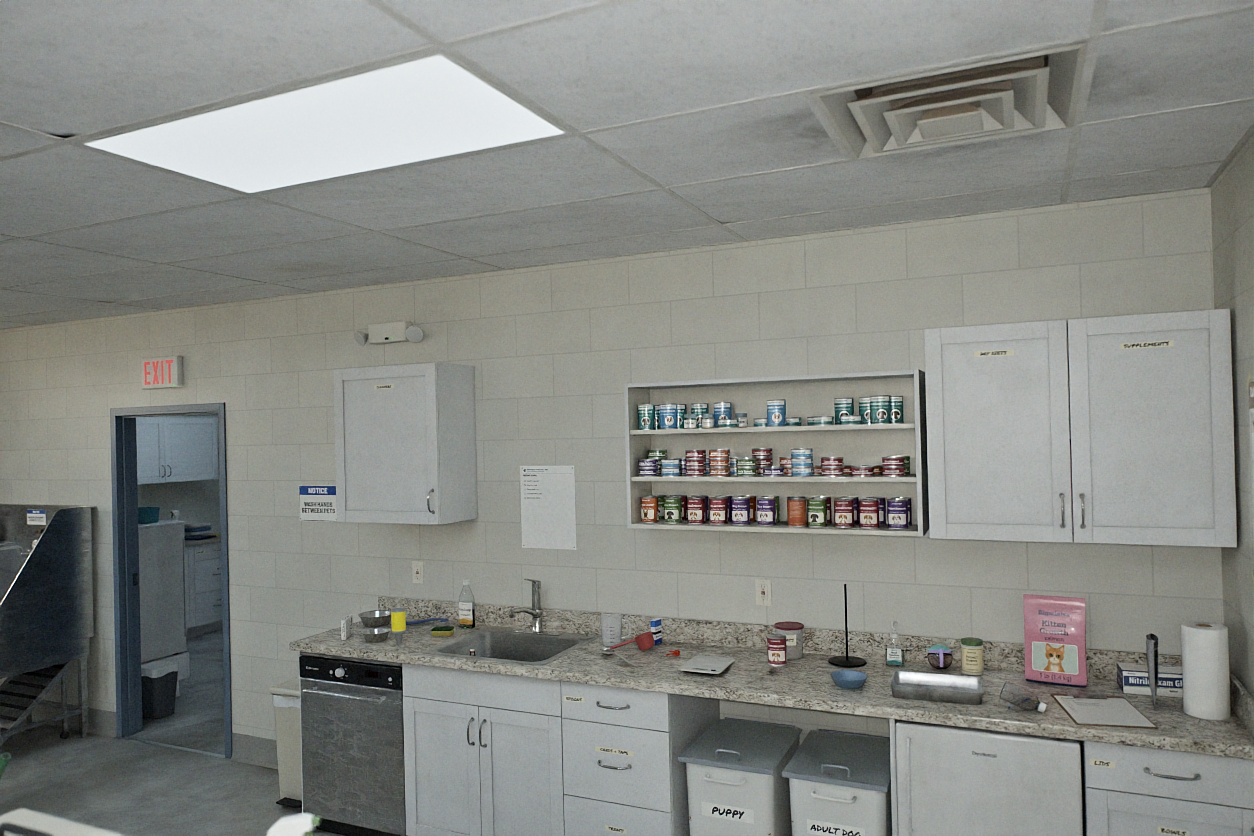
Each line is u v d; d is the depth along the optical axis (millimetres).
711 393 3817
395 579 4572
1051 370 2968
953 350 3107
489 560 4323
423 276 4405
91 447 5612
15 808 4456
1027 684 3117
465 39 1767
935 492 3127
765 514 3529
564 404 4140
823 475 3424
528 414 4224
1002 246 3329
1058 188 3026
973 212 3343
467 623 4233
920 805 2881
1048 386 2979
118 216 3089
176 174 2614
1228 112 2308
